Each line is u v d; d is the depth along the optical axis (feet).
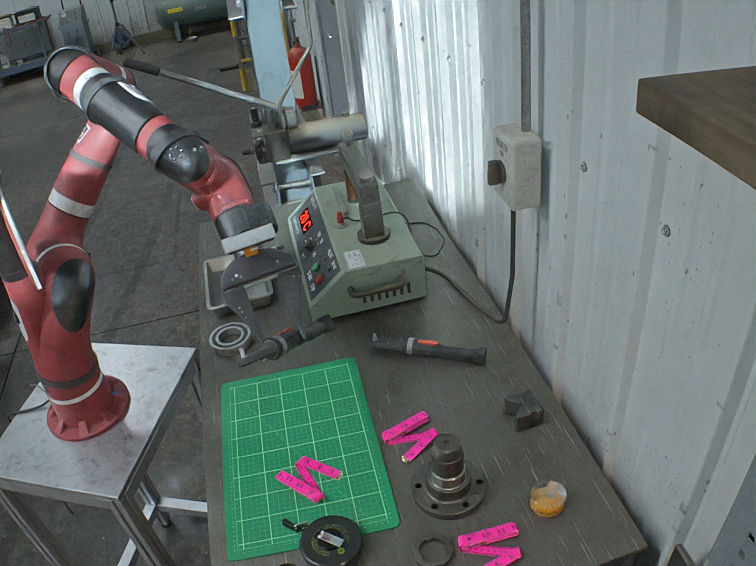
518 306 4.878
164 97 20.032
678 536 3.018
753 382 2.315
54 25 26.353
